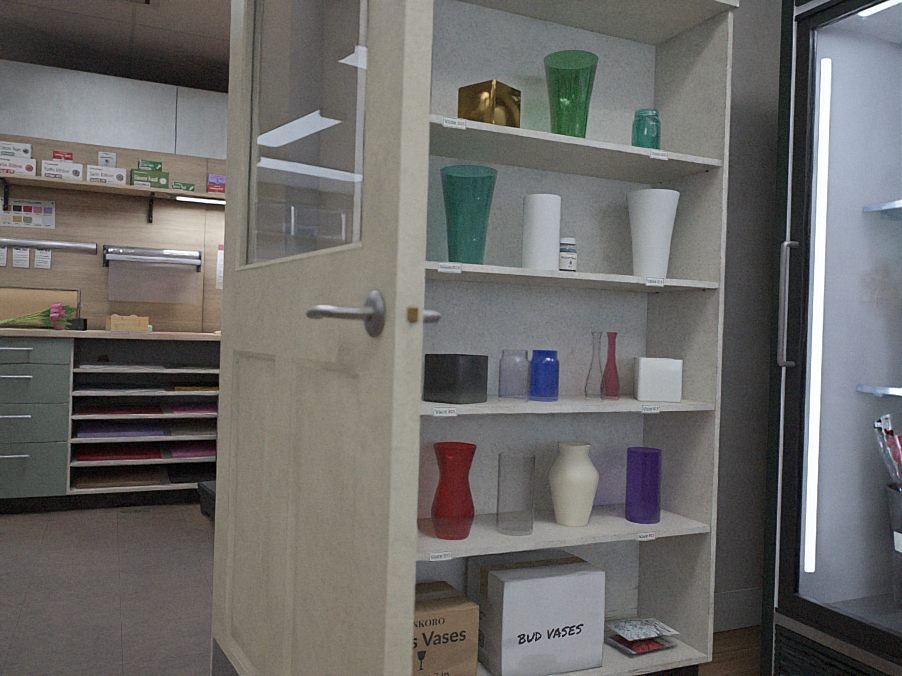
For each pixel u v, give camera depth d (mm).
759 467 2627
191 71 5207
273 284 1535
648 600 2359
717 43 2156
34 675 2086
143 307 4635
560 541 1926
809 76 2018
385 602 1071
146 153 4628
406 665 1086
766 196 2621
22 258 4365
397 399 1071
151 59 4995
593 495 2066
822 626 1930
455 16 2123
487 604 1995
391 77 1099
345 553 1211
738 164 2568
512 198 2205
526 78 2218
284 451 1452
